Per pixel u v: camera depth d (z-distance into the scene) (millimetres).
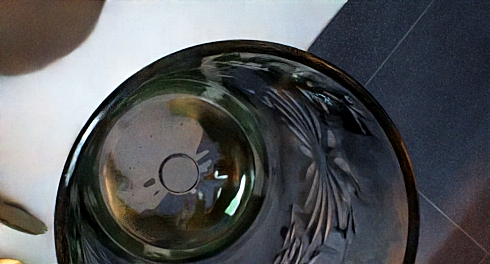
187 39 418
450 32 1670
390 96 1667
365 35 1593
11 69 389
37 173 412
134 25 405
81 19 394
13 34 383
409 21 1621
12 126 399
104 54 404
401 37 1627
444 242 1873
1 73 387
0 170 404
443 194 1818
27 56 389
